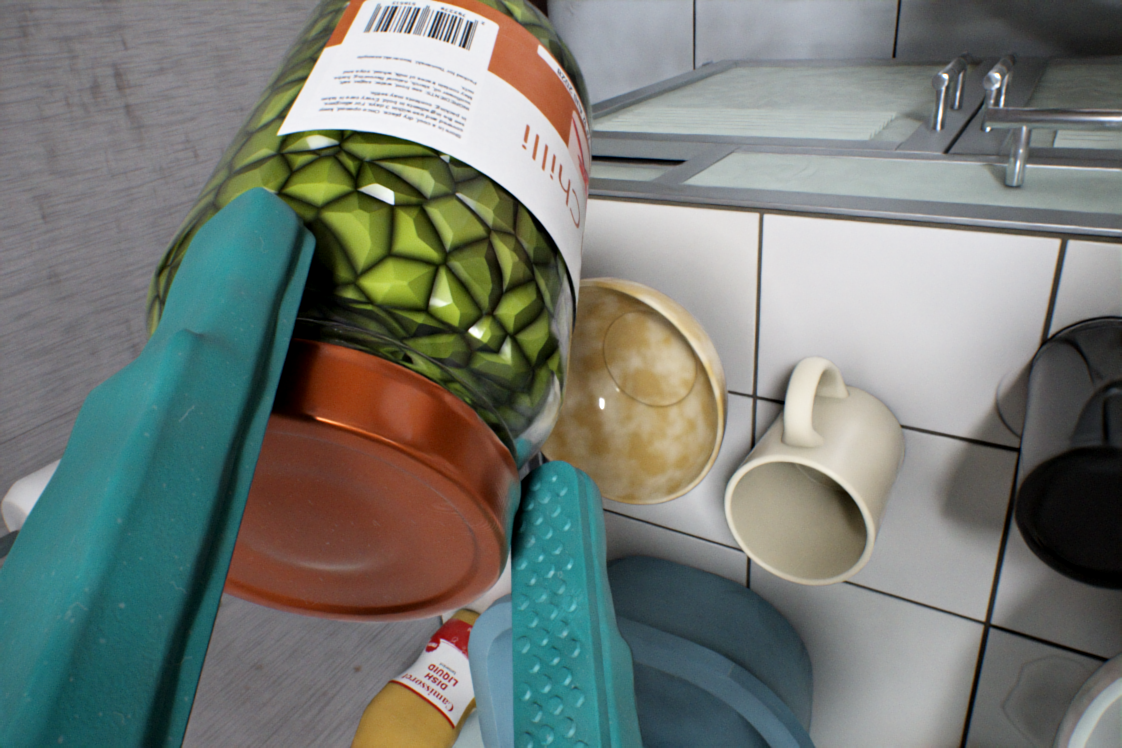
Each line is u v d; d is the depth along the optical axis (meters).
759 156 0.606
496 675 0.601
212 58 0.883
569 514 0.158
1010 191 0.478
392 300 0.131
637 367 0.551
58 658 0.064
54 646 0.064
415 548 0.142
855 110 0.772
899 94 0.836
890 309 0.454
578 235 0.180
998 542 0.476
